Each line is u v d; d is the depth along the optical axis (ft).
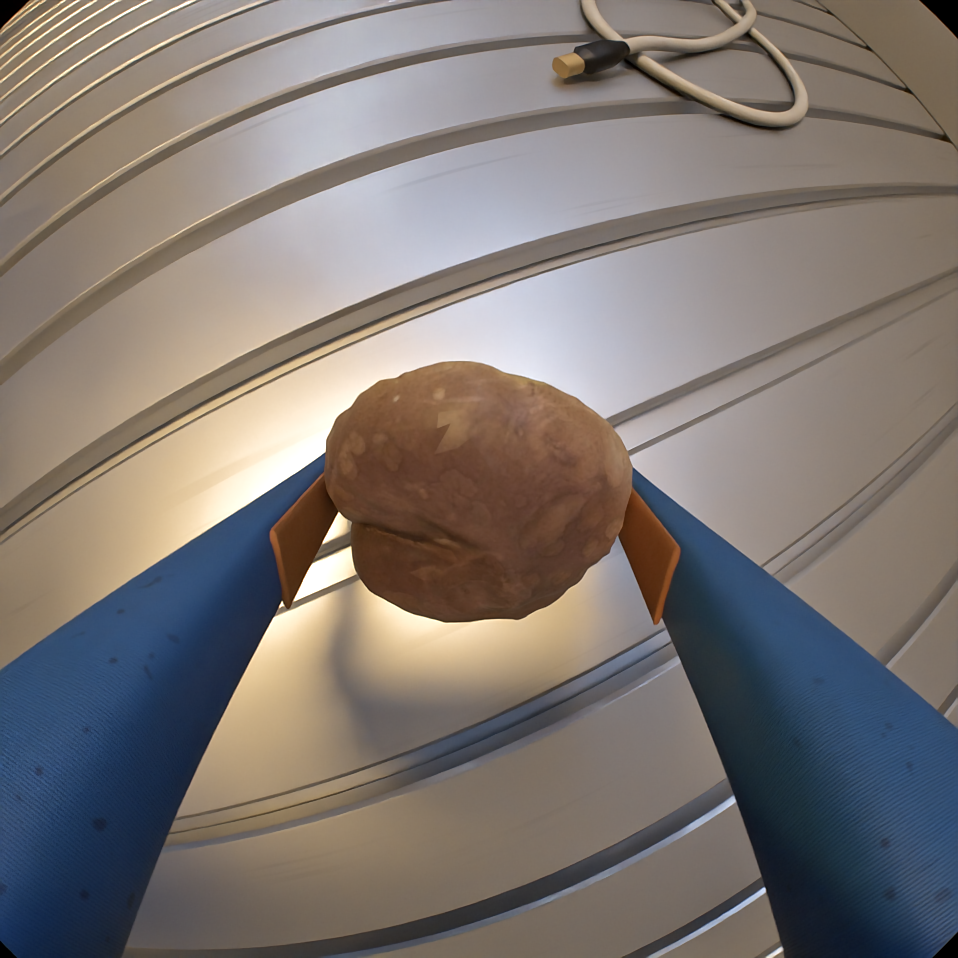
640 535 0.246
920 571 0.380
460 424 0.213
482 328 0.375
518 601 0.268
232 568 0.171
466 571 0.262
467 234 0.386
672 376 0.381
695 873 0.327
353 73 0.420
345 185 0.386
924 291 0.484
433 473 0.220
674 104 0.447
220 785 0.314
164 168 0.380
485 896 0.315
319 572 0.381
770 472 0.378
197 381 0.356
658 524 0.224
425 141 0.408
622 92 0.429
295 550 0.225
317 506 0.258
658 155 0.417
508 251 0.389
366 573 0.287
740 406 0.383
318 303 0.369
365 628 0.341
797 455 0.382
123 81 0.400
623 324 0.384
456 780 0.330
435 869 0.317
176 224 0.372
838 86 0.501
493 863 0.321
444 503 0.227
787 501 0.376
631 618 0.354
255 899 0.298
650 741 0.342
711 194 0.415
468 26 0.433
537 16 0.446
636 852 0.335
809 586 0.368
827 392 0.394
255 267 0.370
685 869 0.327
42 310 0.352
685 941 0.314
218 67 0.406
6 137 0.381
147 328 0.357
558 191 0.399
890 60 0.556
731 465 0.376
